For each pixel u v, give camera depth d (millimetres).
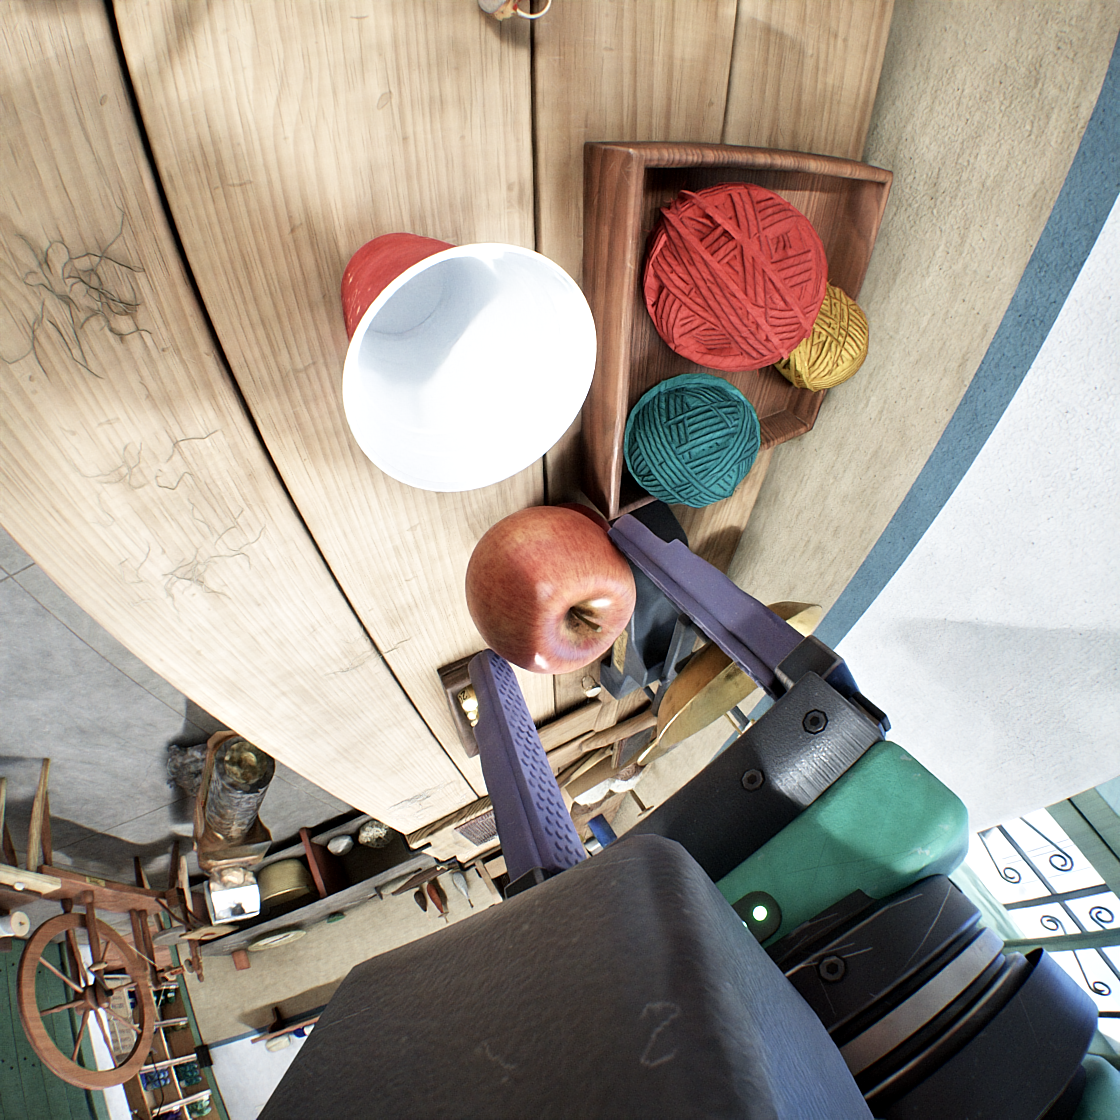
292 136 134
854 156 269
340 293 188
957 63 188
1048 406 250
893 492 402
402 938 2229
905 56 212
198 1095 2369
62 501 165
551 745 695
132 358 152
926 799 56
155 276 139
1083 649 271
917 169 255
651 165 179
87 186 103
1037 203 198
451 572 354
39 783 961
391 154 158
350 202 164
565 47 155
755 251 181
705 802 81
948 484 348
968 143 215
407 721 469
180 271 144
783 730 81
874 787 63
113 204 113
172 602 236
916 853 53
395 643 374
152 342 154
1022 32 144
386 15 118
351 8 110
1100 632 256
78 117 86
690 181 223
